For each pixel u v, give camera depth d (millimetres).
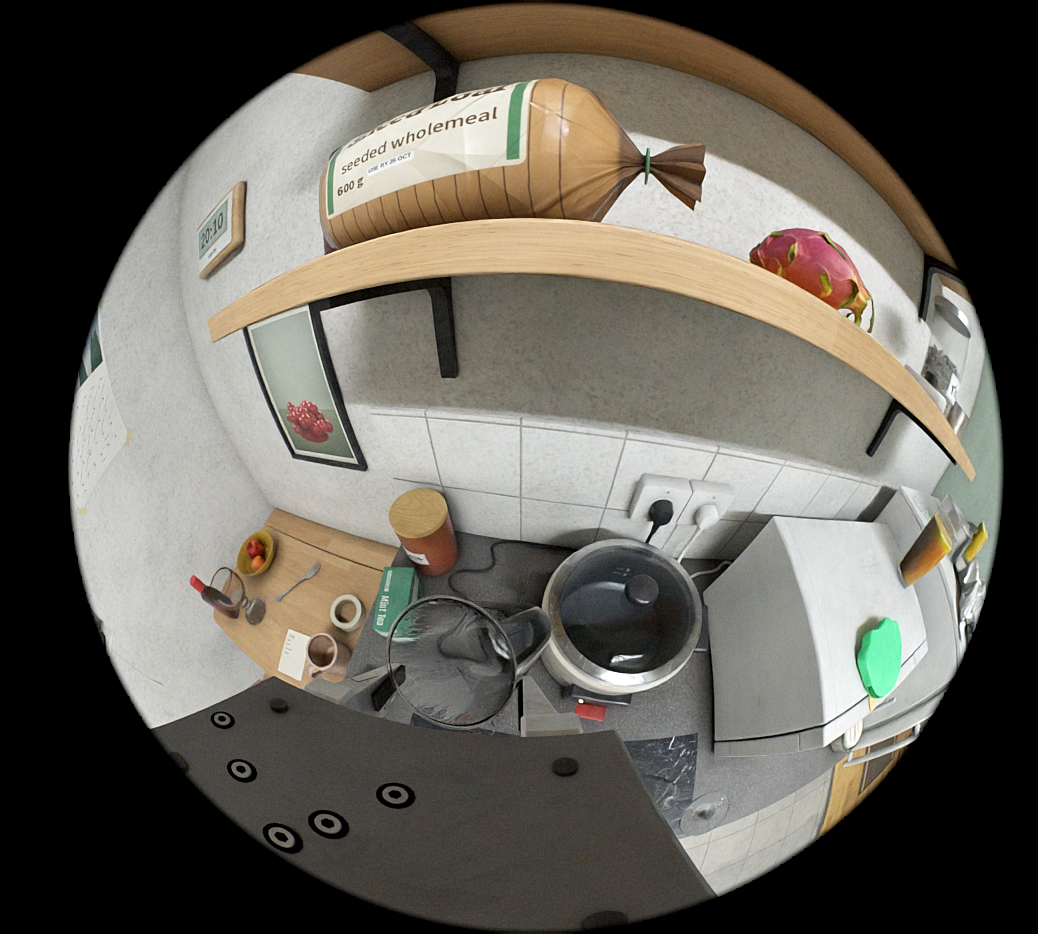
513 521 552
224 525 561
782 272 139
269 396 430
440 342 327
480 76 84
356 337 344
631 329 300
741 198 157
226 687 363
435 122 58
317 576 626
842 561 244
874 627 148
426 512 454
